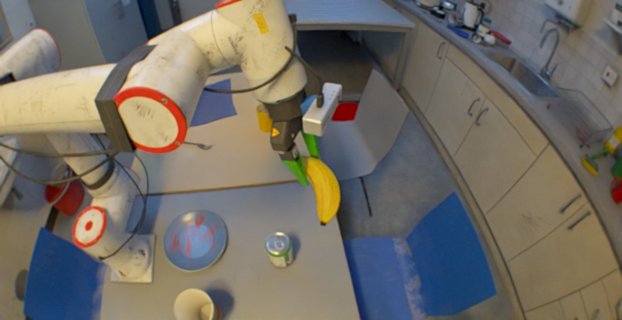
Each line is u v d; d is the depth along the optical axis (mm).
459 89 1475
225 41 257
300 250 663
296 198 778
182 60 220
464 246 642
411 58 2027
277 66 285
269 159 883
